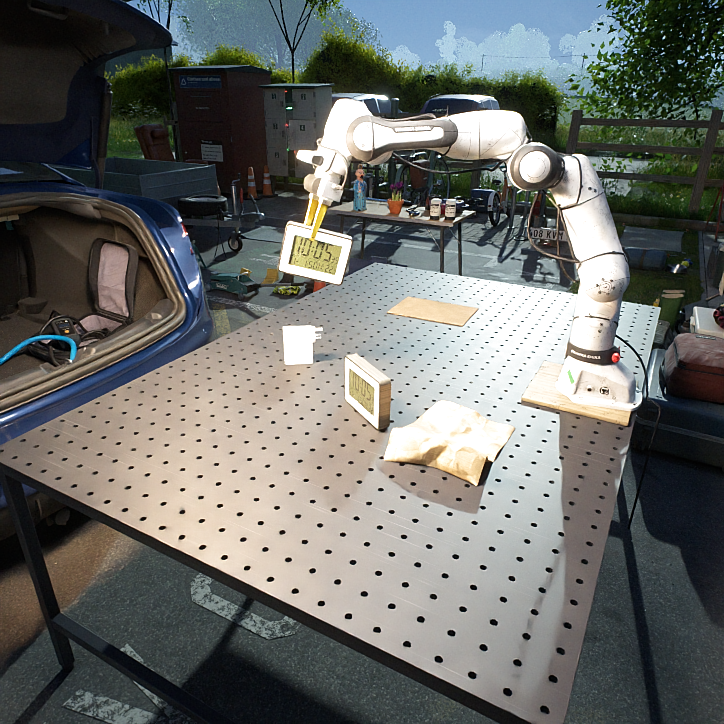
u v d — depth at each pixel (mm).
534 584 957
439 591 942
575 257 1368
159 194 5543
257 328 1986
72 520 2157
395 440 1288
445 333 1967
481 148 1350
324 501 1146
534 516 1113
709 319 3138
